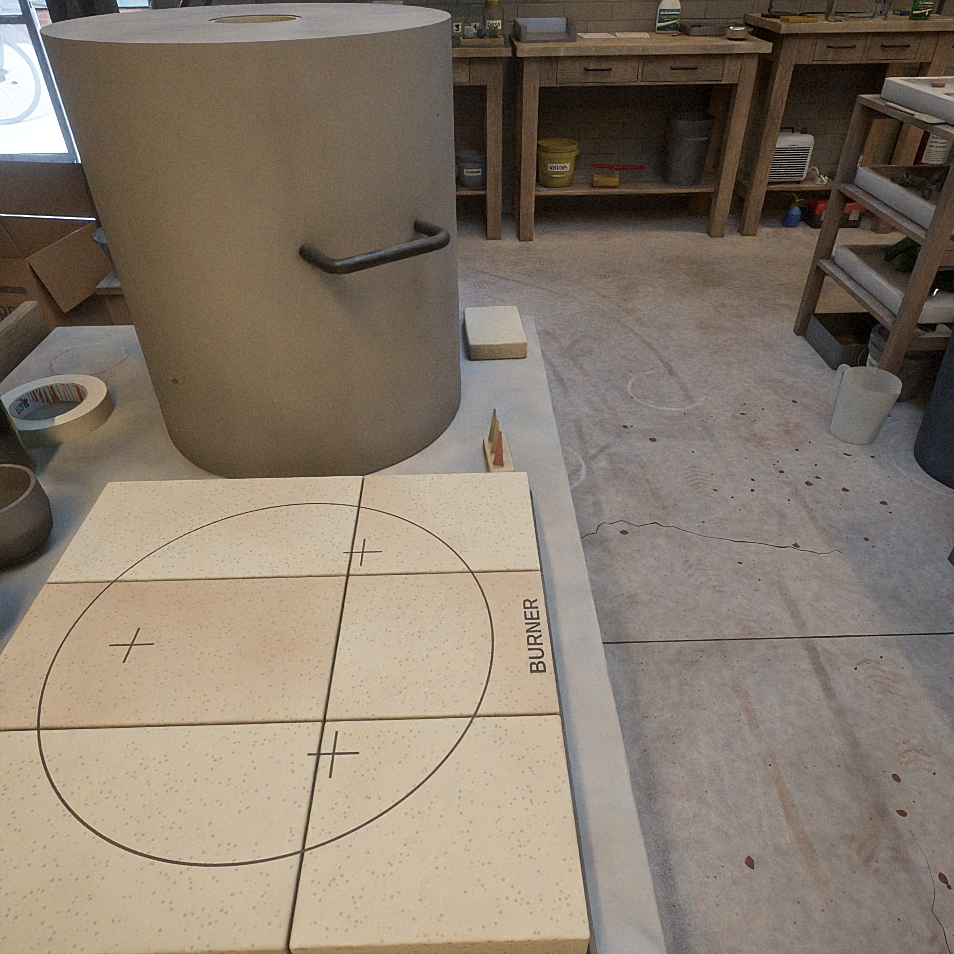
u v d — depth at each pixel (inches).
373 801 15.60
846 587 66.73
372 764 16.30
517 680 18.08
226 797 15.71
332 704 17.58
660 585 67.20
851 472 80.76
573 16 135.11
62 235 92.65
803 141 136.27
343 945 13.42
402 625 19.55
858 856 47.44
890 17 126.17
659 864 47.17
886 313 86.43
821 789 51.15
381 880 14.30
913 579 67.45
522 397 34.02
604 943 15.67
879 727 55.05
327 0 132.62
